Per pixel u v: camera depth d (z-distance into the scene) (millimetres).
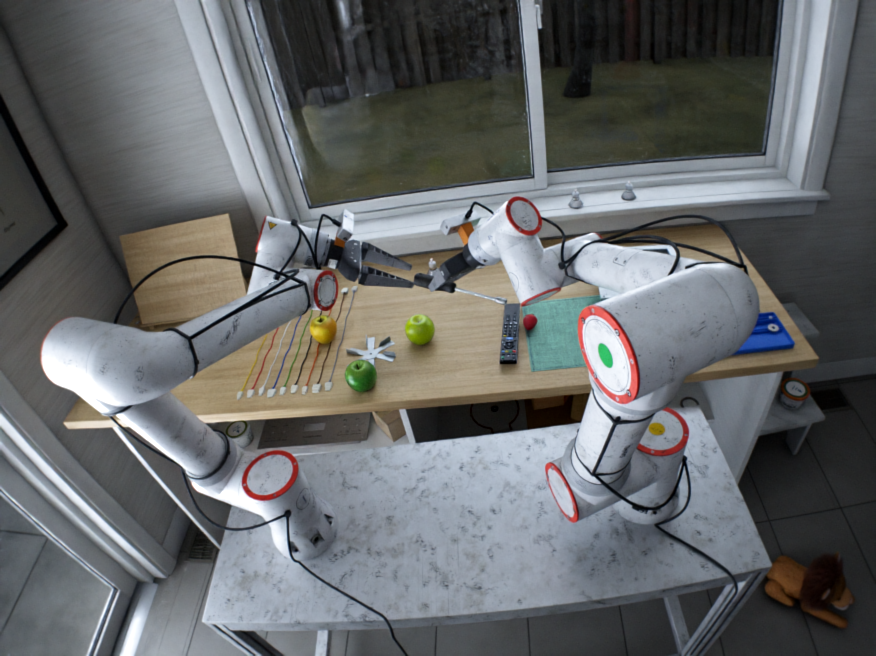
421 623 932
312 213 1803
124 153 1543
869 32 1176
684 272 567
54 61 1328
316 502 1026
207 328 715
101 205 1669
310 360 1430
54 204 1477
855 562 1462
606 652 1457
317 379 1365
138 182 1613
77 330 686
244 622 941
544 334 1353
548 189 1709
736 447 1511
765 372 1152
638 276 732
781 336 1191
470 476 1135
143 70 1367
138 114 1458
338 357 1420
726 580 872
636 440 692
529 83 1486
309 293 955
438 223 1695
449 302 1530
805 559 1523
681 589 881
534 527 1014
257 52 1442
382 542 1043
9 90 1289
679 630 1343
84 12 1239
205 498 1903
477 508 1070
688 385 1820
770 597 1461
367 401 1273
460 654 1534
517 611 897
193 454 901
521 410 1872
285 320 908
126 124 1478
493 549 992
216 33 1313
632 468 861
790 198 1507
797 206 1555
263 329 851
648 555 922
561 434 1181
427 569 982
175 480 1734
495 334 1387
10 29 1249
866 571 1427
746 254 1706
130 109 1446
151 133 1501
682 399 1771
